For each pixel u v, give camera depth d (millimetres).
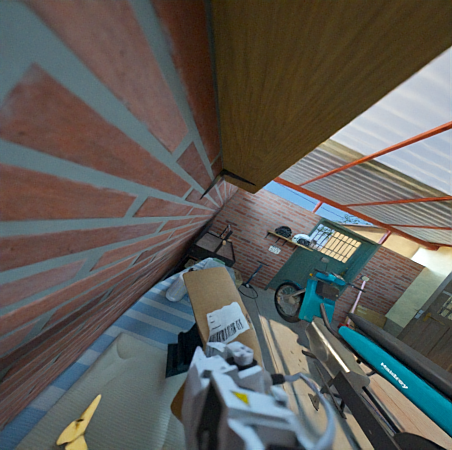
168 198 242
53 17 51
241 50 108
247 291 1703
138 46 76
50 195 88
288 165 239
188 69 109
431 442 511
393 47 76
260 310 1429
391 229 2070
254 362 117
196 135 184
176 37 87
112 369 155
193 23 90
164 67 96
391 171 1070
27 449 98
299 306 1345
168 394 155
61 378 135
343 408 786
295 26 84
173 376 172
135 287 522
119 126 97
